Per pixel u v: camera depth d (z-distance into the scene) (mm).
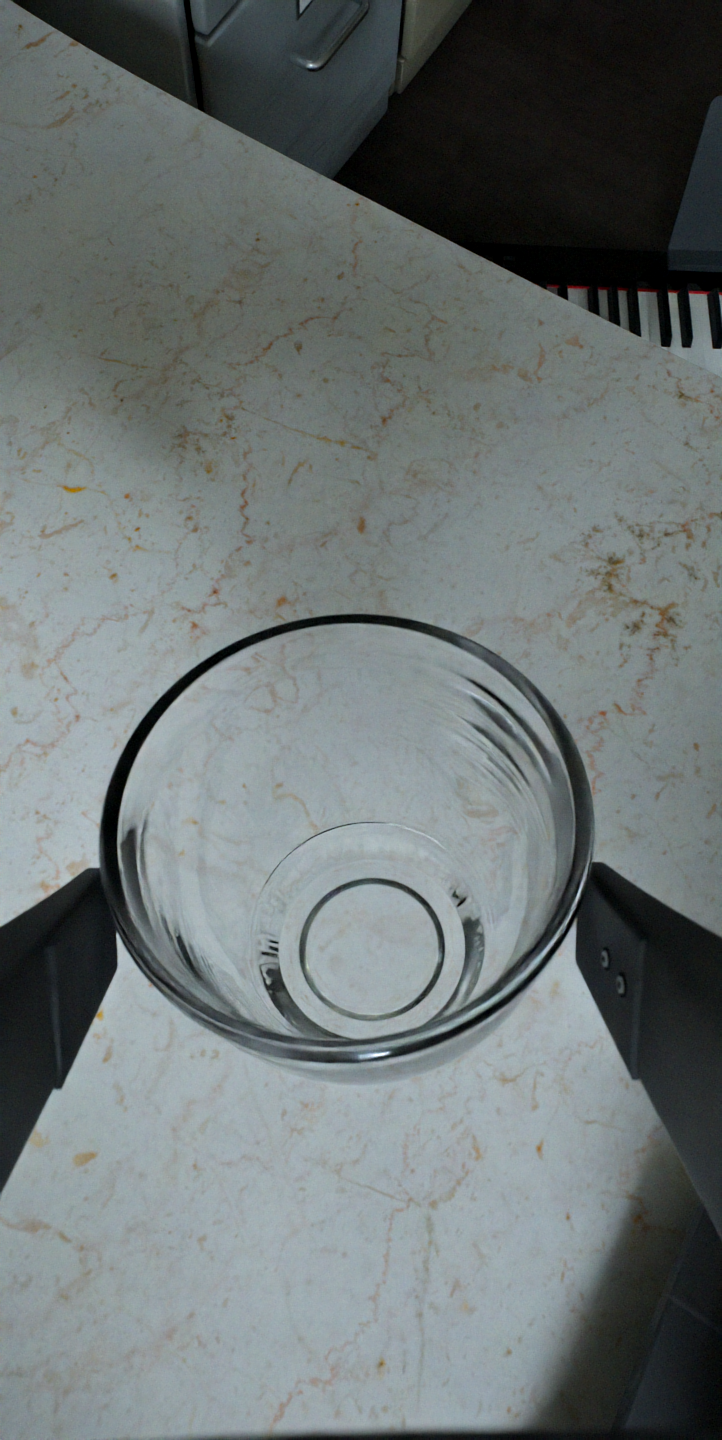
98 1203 269
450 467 352
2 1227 266
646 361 372
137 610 326
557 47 1473
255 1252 268
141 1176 272
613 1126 284
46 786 305
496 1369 263
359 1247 270
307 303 371
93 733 312
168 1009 286
